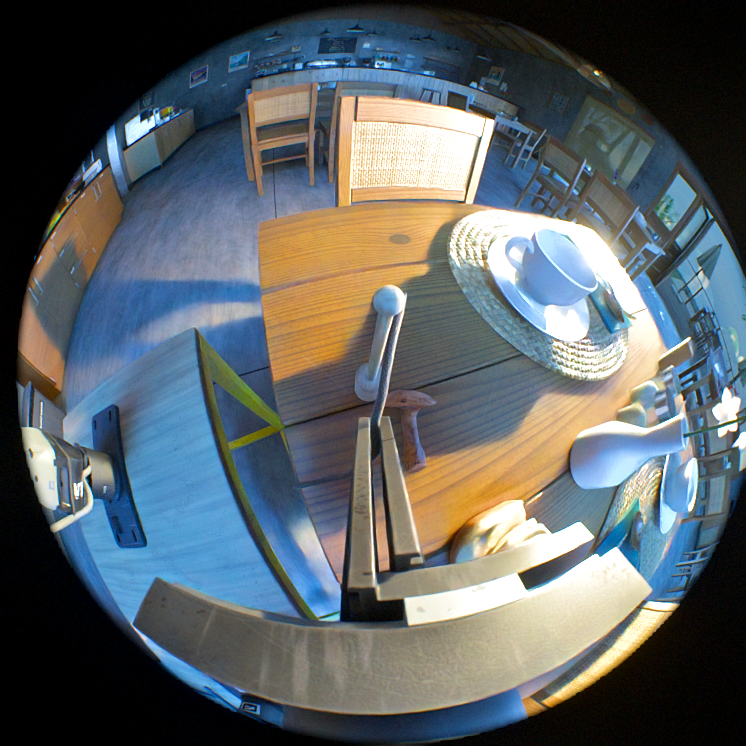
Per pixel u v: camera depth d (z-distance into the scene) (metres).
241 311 1.025
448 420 0.195
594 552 0.152
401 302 0.096
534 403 0.213
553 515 0.175
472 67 2.527
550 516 0.174
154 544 0.150
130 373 0.217
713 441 0.467
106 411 0.181
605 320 0.270
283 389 0.185
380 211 0.283
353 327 0.213
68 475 0.061
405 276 0.243
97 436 0.164
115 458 0.164
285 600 0.167
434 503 0.170
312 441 0.174
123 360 0.820
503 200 1.831
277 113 0.824
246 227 1.238
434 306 0.234
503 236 0.299
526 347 0.228
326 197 1.429
